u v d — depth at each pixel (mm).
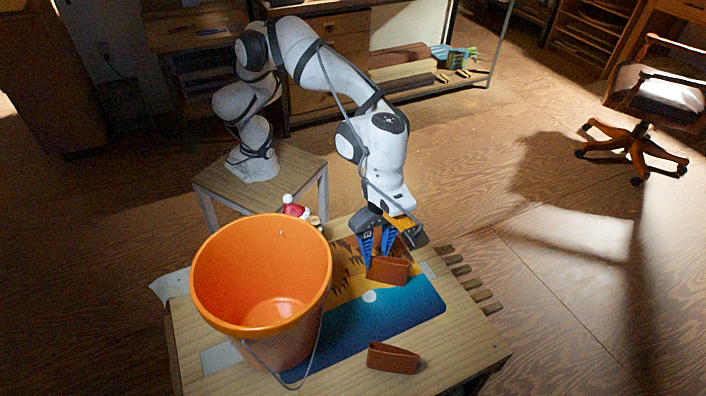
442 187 2474
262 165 1475
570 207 2377
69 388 1564
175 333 912
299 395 822
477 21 4540
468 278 1987
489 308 1119
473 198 2410
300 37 895
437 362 880
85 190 2367
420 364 876
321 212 1805
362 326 934
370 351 808
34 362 1633
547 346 1741
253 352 740
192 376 844
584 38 3626
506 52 3951
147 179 2452
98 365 1630
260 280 924
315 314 741
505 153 2747
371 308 969
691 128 2281
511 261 2072
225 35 2254
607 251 2139
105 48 2512
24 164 2522
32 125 2320
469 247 2132
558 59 3864
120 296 1861
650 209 2384
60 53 2169
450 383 848
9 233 2116
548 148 2803
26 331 1727
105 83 2633
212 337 908
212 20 2409
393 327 935
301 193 1522
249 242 844
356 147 795
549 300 1909
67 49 2346
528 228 2244
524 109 3175
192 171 2518
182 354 878
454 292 1012
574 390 1610
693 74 3255
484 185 2499
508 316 1841
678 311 1888
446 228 2227
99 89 2575
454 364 878
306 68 885
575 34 3690
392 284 1015
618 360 1706
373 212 863
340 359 876
